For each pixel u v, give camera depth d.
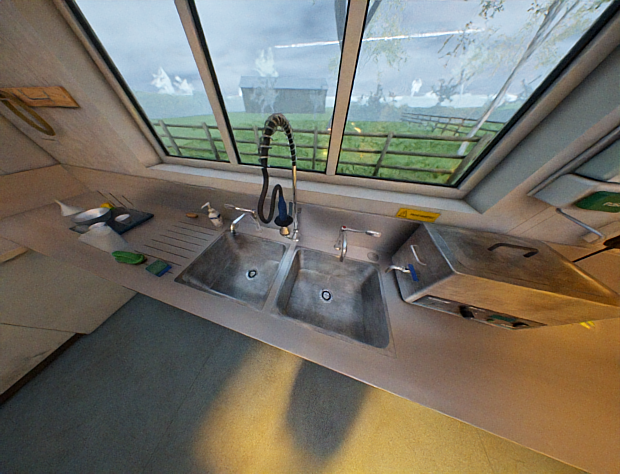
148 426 0.850
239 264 1.013
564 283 0.371
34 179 1.113
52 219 1.029
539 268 0.402
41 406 0.903
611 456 0.343
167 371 1.028
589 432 0.368
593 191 0.355
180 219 1.045
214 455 0.782
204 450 0.793
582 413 0.391
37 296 0.932
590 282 0.372
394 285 0.670
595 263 0.544
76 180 1.294
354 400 0.934
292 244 0.865
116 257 0.728
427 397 0.410
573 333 0.532
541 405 0.401
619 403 0.405
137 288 0.646
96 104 0.705
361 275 0.850
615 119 0.326
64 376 1.004
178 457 0.776
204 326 1.240
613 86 0.324
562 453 0.345
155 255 0.790
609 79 0.331
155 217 1.061
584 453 0.345
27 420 0.862
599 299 0.347
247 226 0.992
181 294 0.628
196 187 0.902
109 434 0.828
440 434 0.840
